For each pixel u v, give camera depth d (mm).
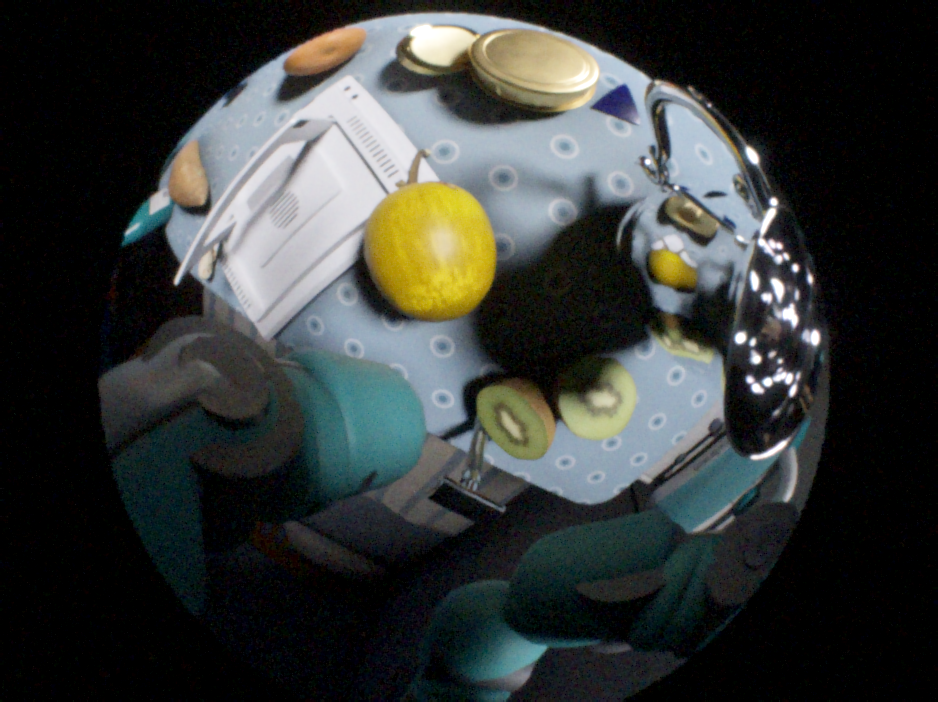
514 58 74
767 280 82
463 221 115
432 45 76
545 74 79
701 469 218
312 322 225
